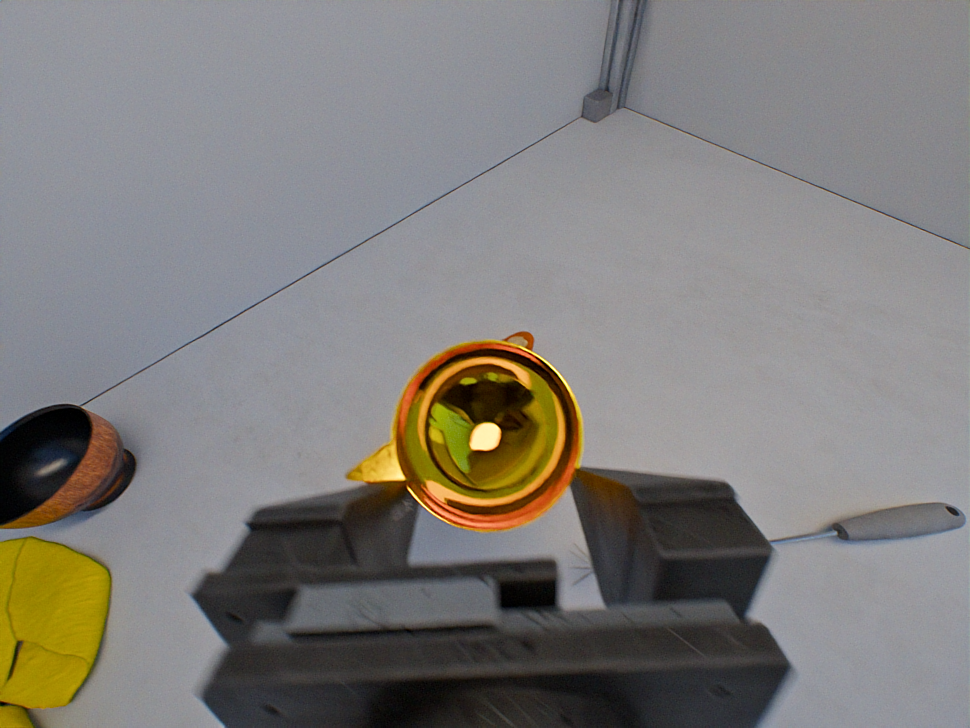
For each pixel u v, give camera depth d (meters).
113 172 0.353
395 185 0.551
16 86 0.288
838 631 0.290
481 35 0.489
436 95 0.502
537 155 0.654
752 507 0.340
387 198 0.556
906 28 0.404
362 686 0.062
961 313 0.419
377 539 0.119
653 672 0.060
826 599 0.301
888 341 0.410
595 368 0.428
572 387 0.418
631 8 0.567
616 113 0.699
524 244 0.543
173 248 0.424
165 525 0.382
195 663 0.319
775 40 0.490
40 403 0.440
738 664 0.059
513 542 0.344
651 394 0.405
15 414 0.431
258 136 0.406
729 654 0.060
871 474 0.344
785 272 0.472
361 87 0.439
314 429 0.422
